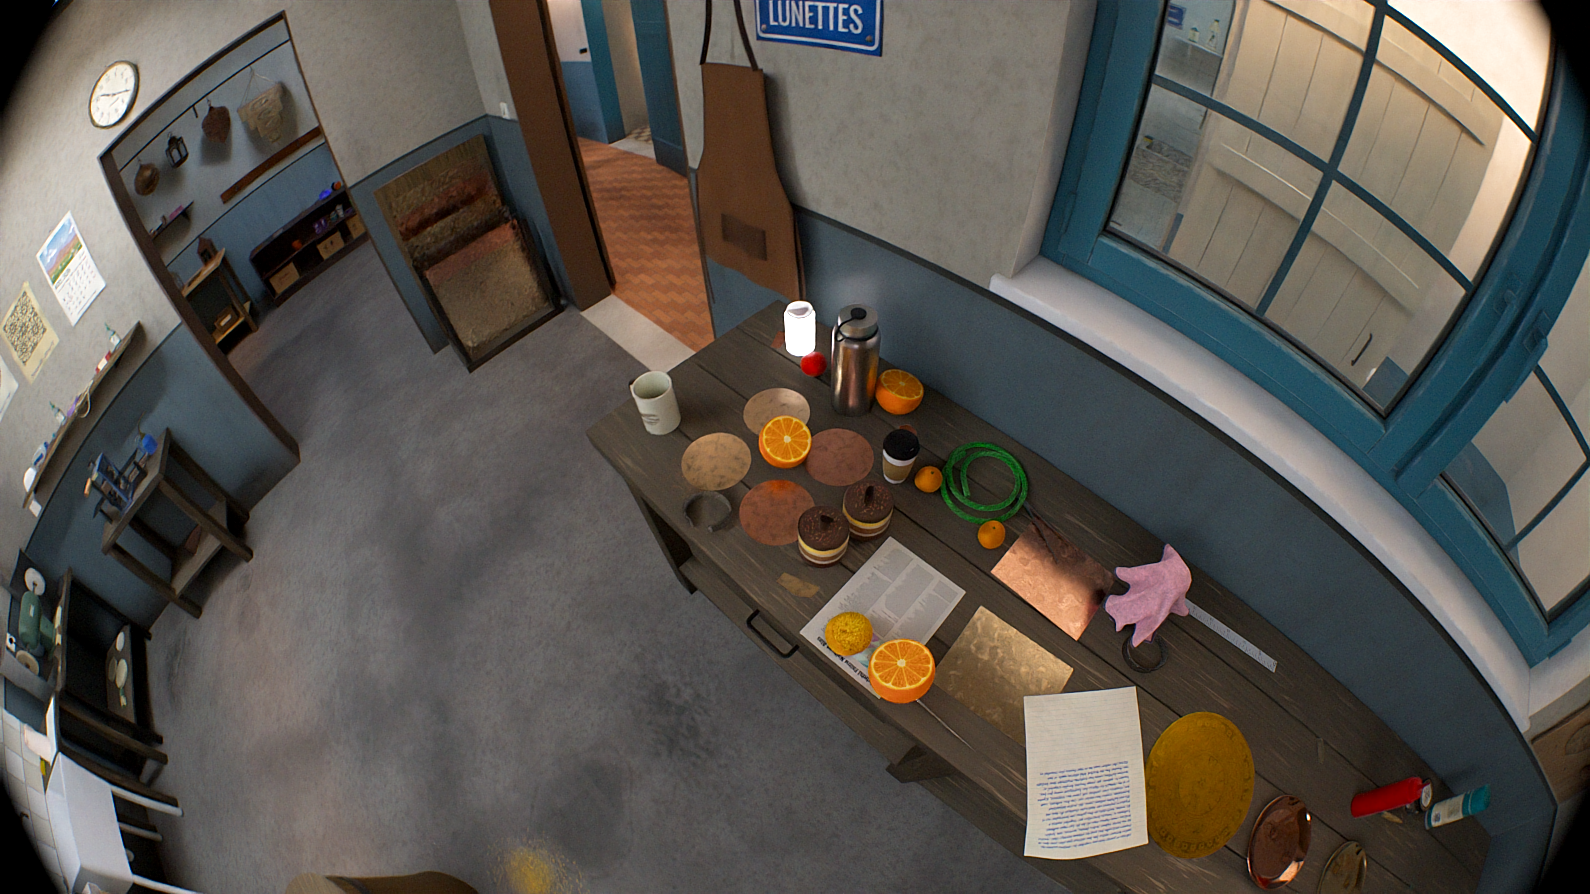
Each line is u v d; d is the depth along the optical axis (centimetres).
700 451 104.9
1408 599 45.5
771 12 76.7
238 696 128.6
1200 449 72.4
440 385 242.1
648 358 245.3
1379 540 47.9
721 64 89.0
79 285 58.2
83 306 64.1
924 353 110.2
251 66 194.3
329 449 217.5
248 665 139.1
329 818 108.4
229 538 158.1
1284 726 61.3
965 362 103.1
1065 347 83.1
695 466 102.6
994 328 92.4
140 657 120.7
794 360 120.3
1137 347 72.9
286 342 289.2
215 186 229.0
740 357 121.5
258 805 100.9
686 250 305.1
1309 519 59.9
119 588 111.0
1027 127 63.3
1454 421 35.8
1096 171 68.2
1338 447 59.1
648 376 104.0
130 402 105.9
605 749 140.1
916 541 91.6
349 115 148.5
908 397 103.2
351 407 236.4
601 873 115.1
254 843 88.9
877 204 93.4
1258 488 66.3
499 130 203.4
